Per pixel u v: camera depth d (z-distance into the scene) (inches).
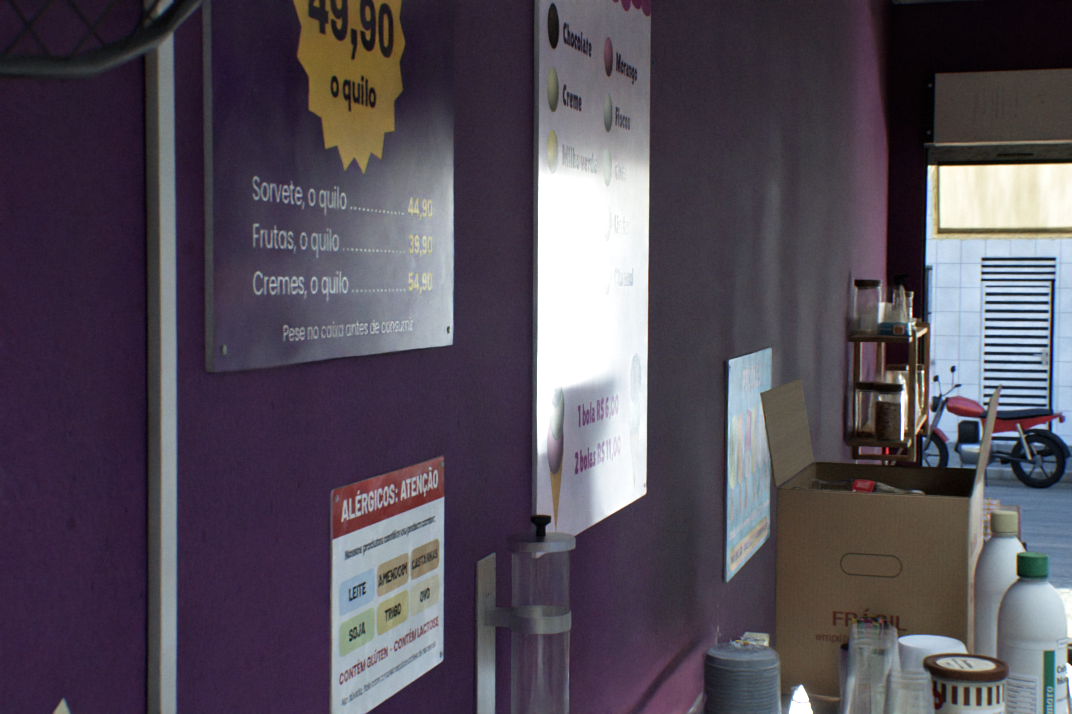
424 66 59.55
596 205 84.63
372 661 56.10
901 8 286.67
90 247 38.69
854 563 96.47
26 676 36.57
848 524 96.52
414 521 59.80
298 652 50.41
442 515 62.76
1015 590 81.00
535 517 67.04
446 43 61.82
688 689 113.11
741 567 135.09
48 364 37.11
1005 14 282.14
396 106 56.91
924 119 277.02
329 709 52.82
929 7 285.42
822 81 185.40
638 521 96.81
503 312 70.15
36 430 36.71
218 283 44.36
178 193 42.68
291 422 49.57
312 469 51.13
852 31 217.84
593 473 85.03
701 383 116.01
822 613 97.15
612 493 89.23
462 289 64.83
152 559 41.37
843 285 213.79
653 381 100.23
